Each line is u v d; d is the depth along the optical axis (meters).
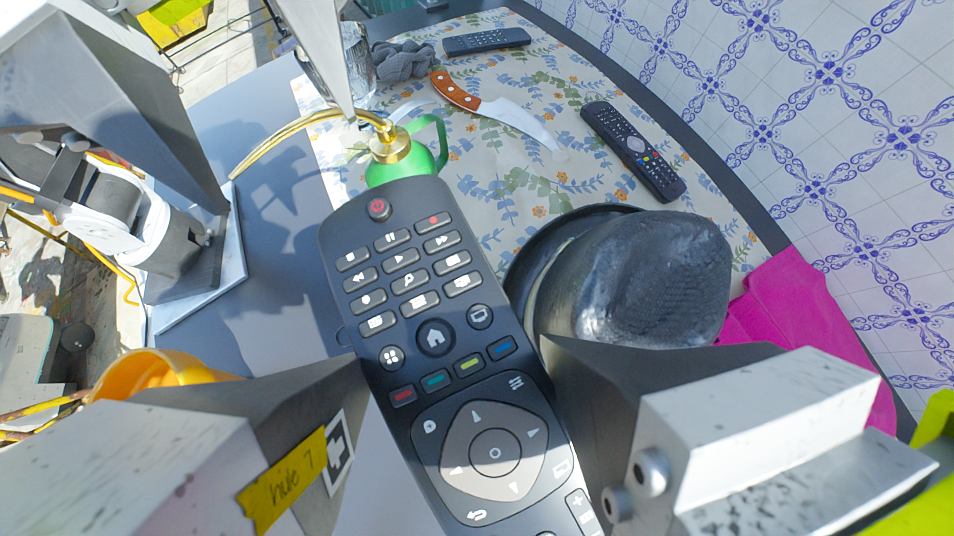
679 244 0.217
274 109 0.439
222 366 0.276
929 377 0.201
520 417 0.073
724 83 0.326
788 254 0.322
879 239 0.223
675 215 0.211
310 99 0.441
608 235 0.207
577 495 0.067
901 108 0.164
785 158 0.297
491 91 0.433
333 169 0.377
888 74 0.163
